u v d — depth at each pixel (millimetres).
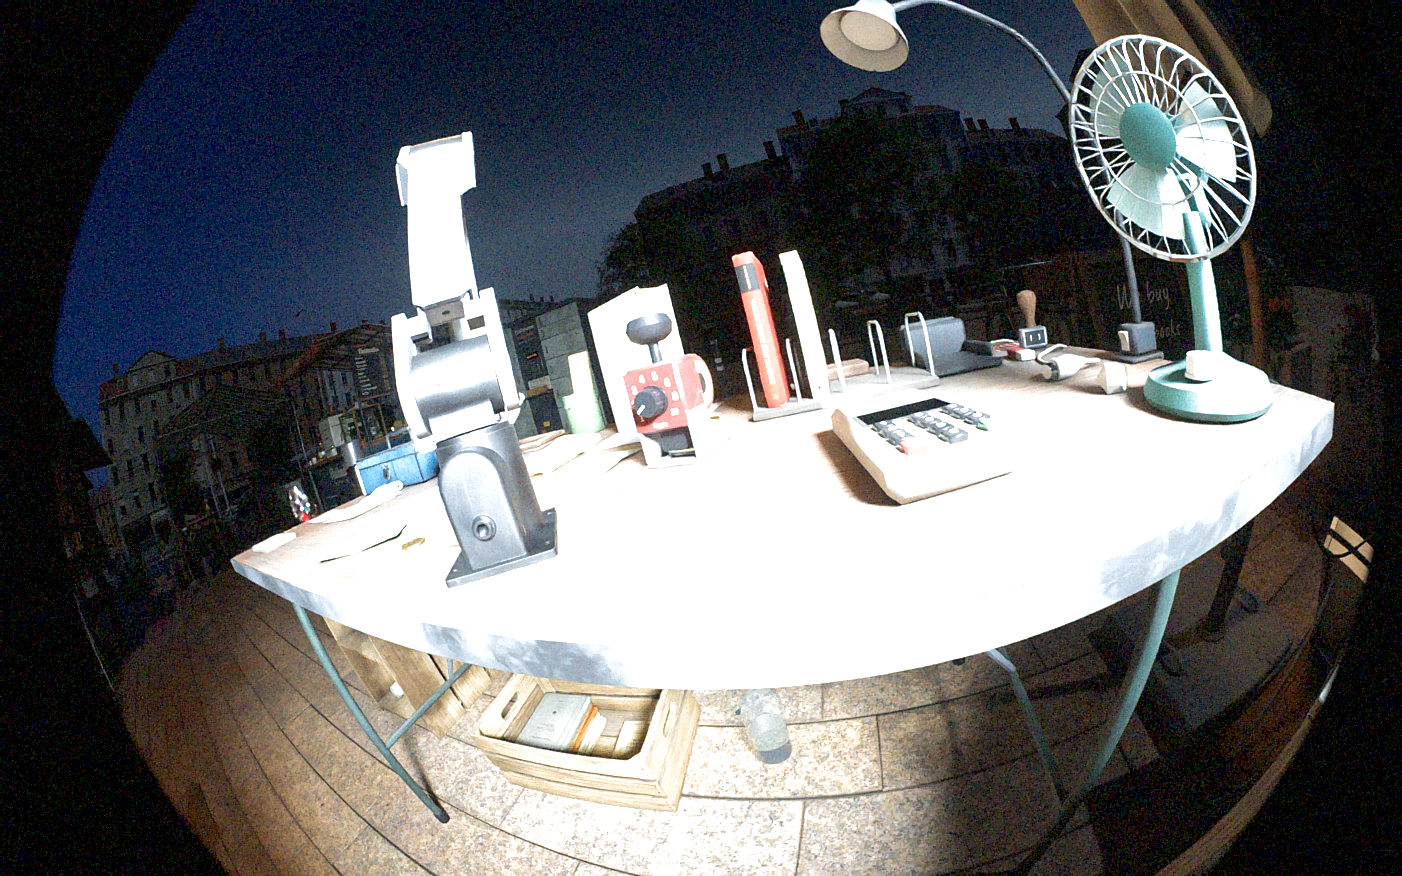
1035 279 2444
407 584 229
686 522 254
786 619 139
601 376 5084
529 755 612
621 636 149
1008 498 168
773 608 148
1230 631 298
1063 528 128
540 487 444
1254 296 239
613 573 206
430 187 263
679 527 249
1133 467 140
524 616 175
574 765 594
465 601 197
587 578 205
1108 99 140
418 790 497
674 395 380
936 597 124
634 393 396
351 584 238
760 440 417
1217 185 238
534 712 811
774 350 497
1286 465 60
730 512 254
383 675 952
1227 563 339
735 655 136
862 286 4425
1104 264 953
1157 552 94
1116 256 924
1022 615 111
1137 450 151
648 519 274
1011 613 112
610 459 483
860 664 127
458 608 189
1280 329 487
